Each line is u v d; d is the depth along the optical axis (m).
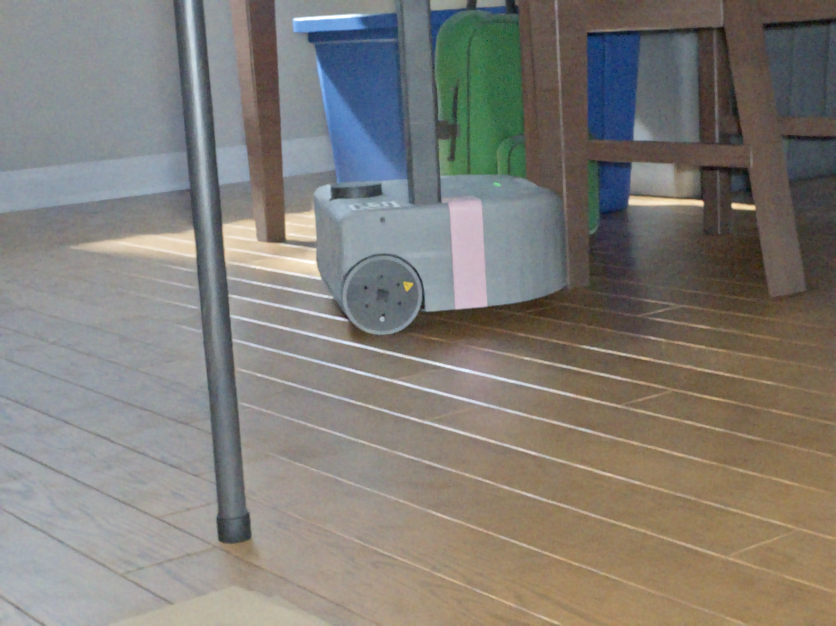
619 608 1.032
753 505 1.224
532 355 1.799
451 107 2.485
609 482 1.305
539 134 2.196
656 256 2.441
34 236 3.155
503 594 1.069
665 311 2.006
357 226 1.933
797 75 3.210
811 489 1.254
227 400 1.190
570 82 2.155
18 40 3.625
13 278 2.618
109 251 2.872
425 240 1.951
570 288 2.209
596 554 1.136
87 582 1.142
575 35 2.149
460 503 1.273
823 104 3.286
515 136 2.439
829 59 3.261
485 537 1.187
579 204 2.197
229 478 1.200
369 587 1.098
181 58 1.143
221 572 1.146
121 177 3.808
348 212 1.934
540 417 1.525
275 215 2.858
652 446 1.402
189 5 1.132
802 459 1.336
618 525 1.196
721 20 2.042
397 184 2.202
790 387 1.582
